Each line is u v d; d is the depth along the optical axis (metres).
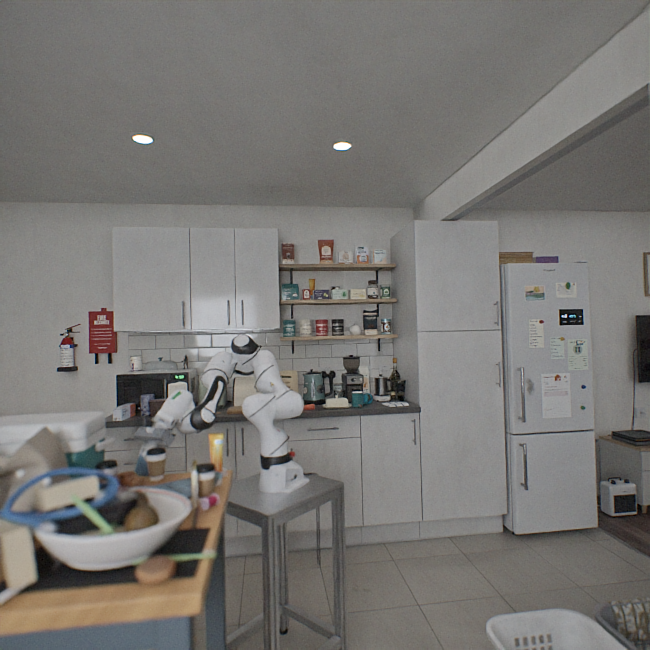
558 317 2.973
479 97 1.883
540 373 2.946
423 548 2.838
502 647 1.566
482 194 2.455
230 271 3.026
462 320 2.968
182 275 2.982
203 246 3.005
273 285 3.063
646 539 2.887
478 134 2.240
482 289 2.993
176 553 1.014
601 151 2.494
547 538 2.934
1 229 3.134
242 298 3.032
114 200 3.171
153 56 1.556
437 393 2.932
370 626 2.098
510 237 3.656
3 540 0.855
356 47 1.534
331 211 3.458
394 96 1.859
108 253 3.227
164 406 1.722
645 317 3.688
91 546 0.878
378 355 3.473
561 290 2.981
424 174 2.794
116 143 2.244
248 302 3.037
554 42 1.532
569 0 1.337
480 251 2.998
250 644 1.996
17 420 1.404
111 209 3.238
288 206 3.414
